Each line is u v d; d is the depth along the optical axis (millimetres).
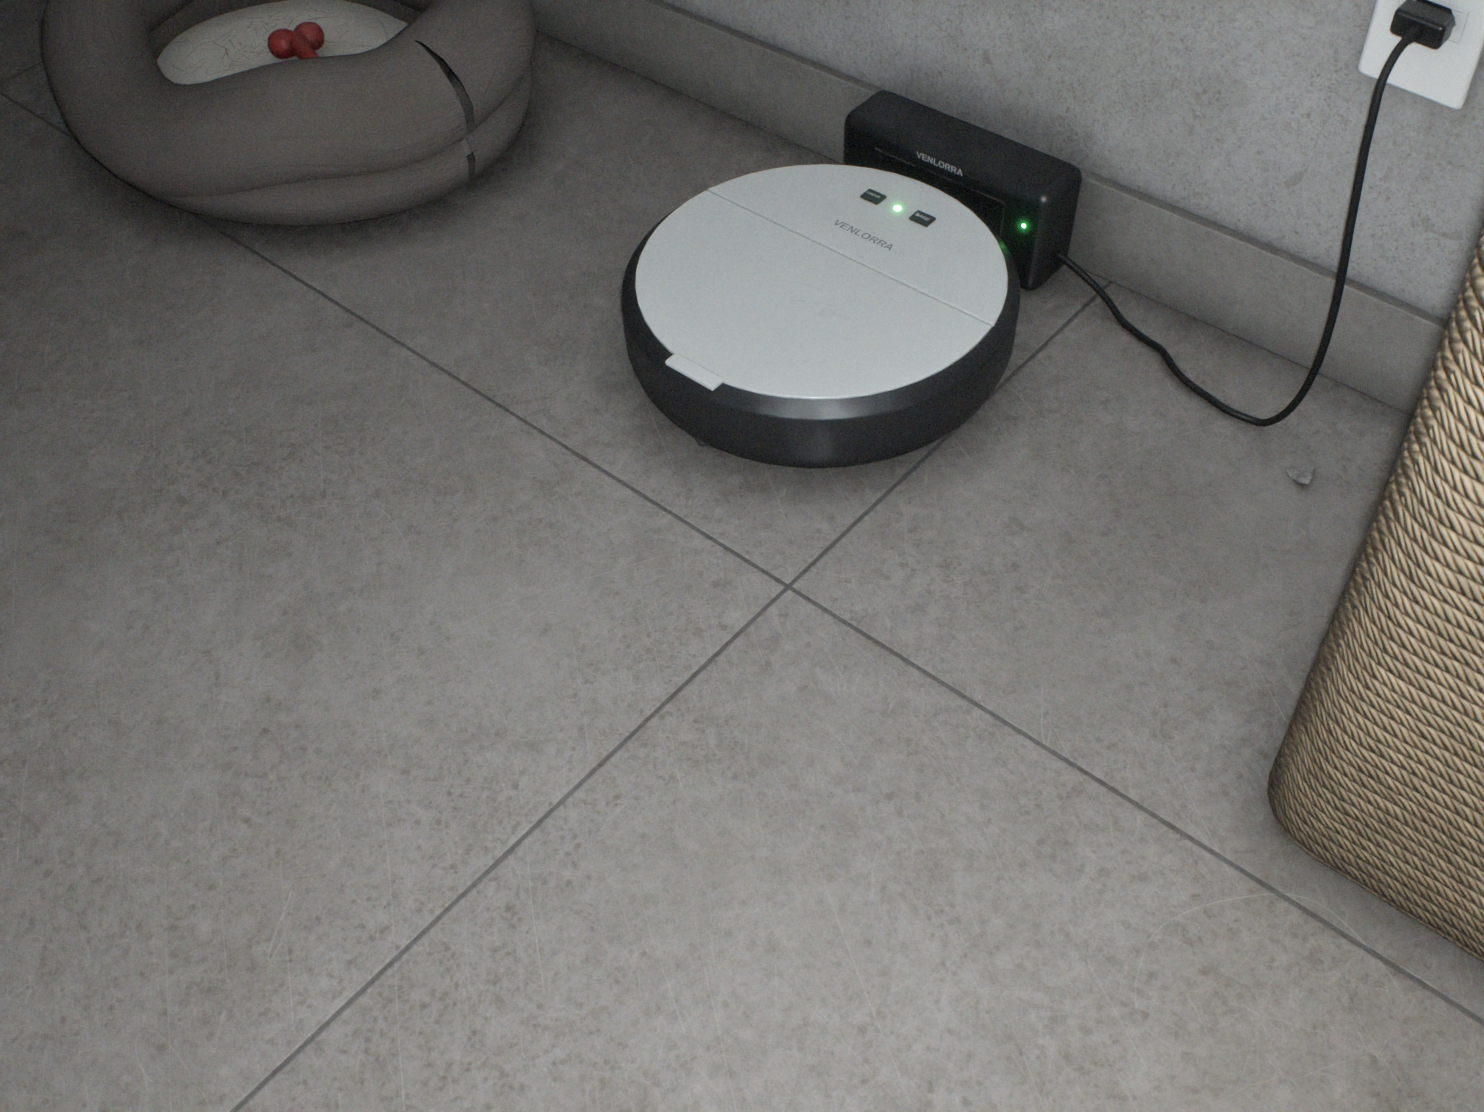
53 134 1462
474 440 1123
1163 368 1145
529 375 1172
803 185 1192
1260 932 819
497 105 1307
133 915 856
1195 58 1047
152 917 854
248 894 862
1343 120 995
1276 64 1004
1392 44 925
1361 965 802
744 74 1372
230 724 948
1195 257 1145
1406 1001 785
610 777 907
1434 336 1039
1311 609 975
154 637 1001
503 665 971
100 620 1013
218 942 842
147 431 1145
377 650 985
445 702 952
